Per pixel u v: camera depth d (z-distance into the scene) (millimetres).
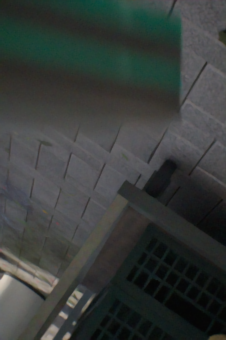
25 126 129
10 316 5625
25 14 102
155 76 125
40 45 104
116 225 2659
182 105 2261
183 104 2252
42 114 108
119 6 118
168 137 2465
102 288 3358
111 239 2820
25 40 102
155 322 2385
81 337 2353
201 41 1934
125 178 2957
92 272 3357
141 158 2717
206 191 2632
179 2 1853
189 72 2081
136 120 124
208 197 2663
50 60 106
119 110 119
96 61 113
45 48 105
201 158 2469
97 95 114
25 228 4413
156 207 2400
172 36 129
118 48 118
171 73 129
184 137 2403
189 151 2462
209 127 2262
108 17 116
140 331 2670
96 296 3486
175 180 2704
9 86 100
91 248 2359
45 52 105
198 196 2704
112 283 2401
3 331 5601
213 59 1968
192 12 1856
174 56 130
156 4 1912
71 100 110
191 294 2777
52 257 4608
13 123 123
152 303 2398
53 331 6784
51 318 3607
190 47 1983
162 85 127
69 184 3382
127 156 2773
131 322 2643
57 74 107
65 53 108
